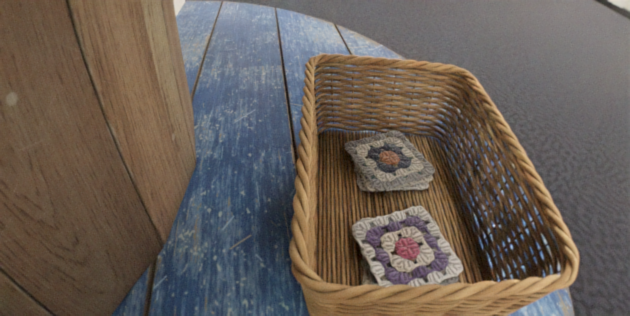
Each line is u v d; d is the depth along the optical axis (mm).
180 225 391
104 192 257
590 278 392
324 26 898
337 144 506
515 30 1237
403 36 1026
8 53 144
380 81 485
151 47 301
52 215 207
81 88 207
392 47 949
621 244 434
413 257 344
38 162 187
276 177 459
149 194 324
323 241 378
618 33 1757
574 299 369
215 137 518
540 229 275
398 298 206
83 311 254
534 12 1584
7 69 146
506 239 324
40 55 166
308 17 952
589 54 1177
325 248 373
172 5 408
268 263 360
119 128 259
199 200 422
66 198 218
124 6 241
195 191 433
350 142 481
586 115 753
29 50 157
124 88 261
